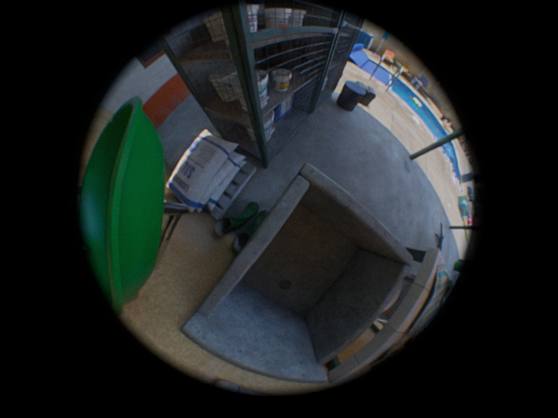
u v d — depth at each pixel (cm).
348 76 142.2
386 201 101.4
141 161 5.6
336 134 114.5
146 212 6.2
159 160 8.3
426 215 95.8
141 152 5.6
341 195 21.0
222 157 68.7
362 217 20.2
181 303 17.9
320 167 108.0
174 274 24.4
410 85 177.3
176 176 62.8
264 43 21.7
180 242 39.3
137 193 5.3
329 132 114.9
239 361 9.8
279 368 10.3
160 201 8.4
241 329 19.3
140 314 7.2
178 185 61.8
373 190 103.7
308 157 109.7
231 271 19.0
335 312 27.2
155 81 70.3
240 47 15.1
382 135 116.2
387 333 10.2
